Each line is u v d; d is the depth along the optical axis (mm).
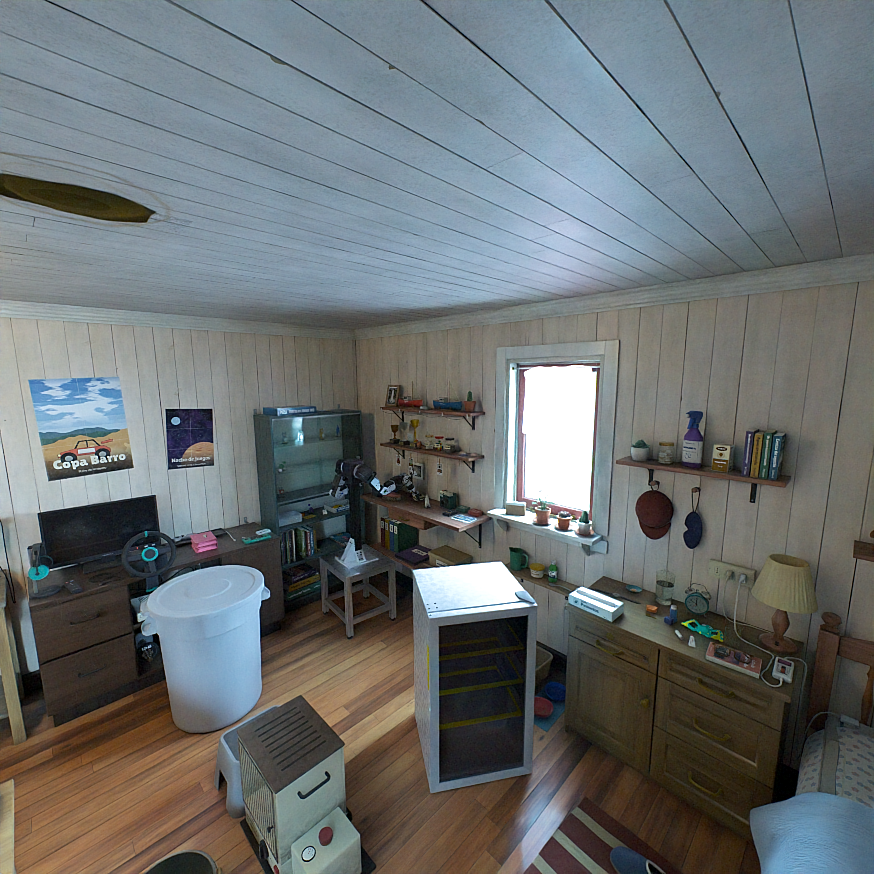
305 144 771
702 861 1613
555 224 1187
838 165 862
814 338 1659
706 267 1675
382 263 1583
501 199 1017
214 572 2514
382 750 2102
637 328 2120
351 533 3177
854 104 667
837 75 602
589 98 649
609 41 539
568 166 858
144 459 2804
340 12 492
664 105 667
